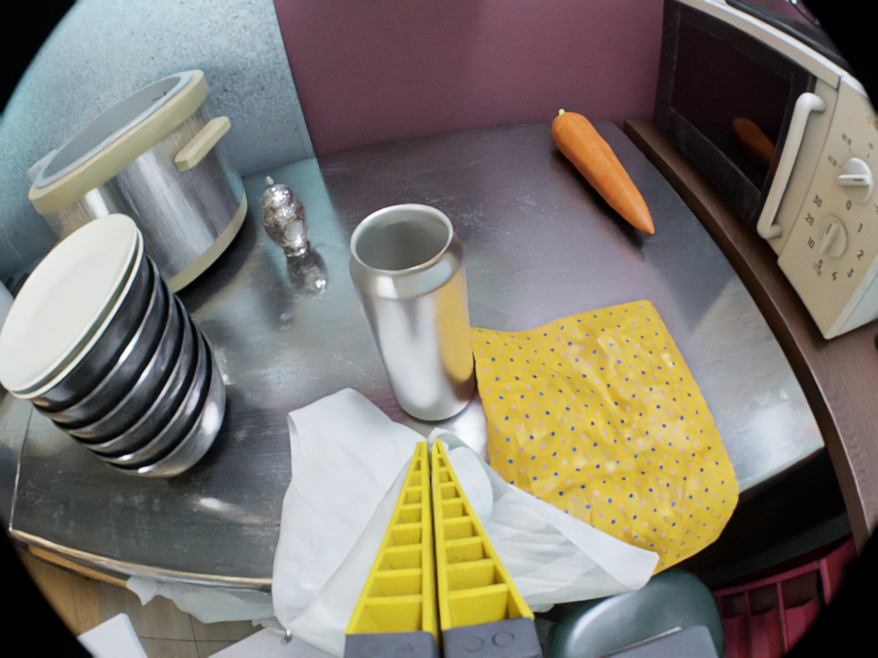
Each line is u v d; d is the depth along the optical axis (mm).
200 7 411
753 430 302
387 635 81
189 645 798
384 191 560
